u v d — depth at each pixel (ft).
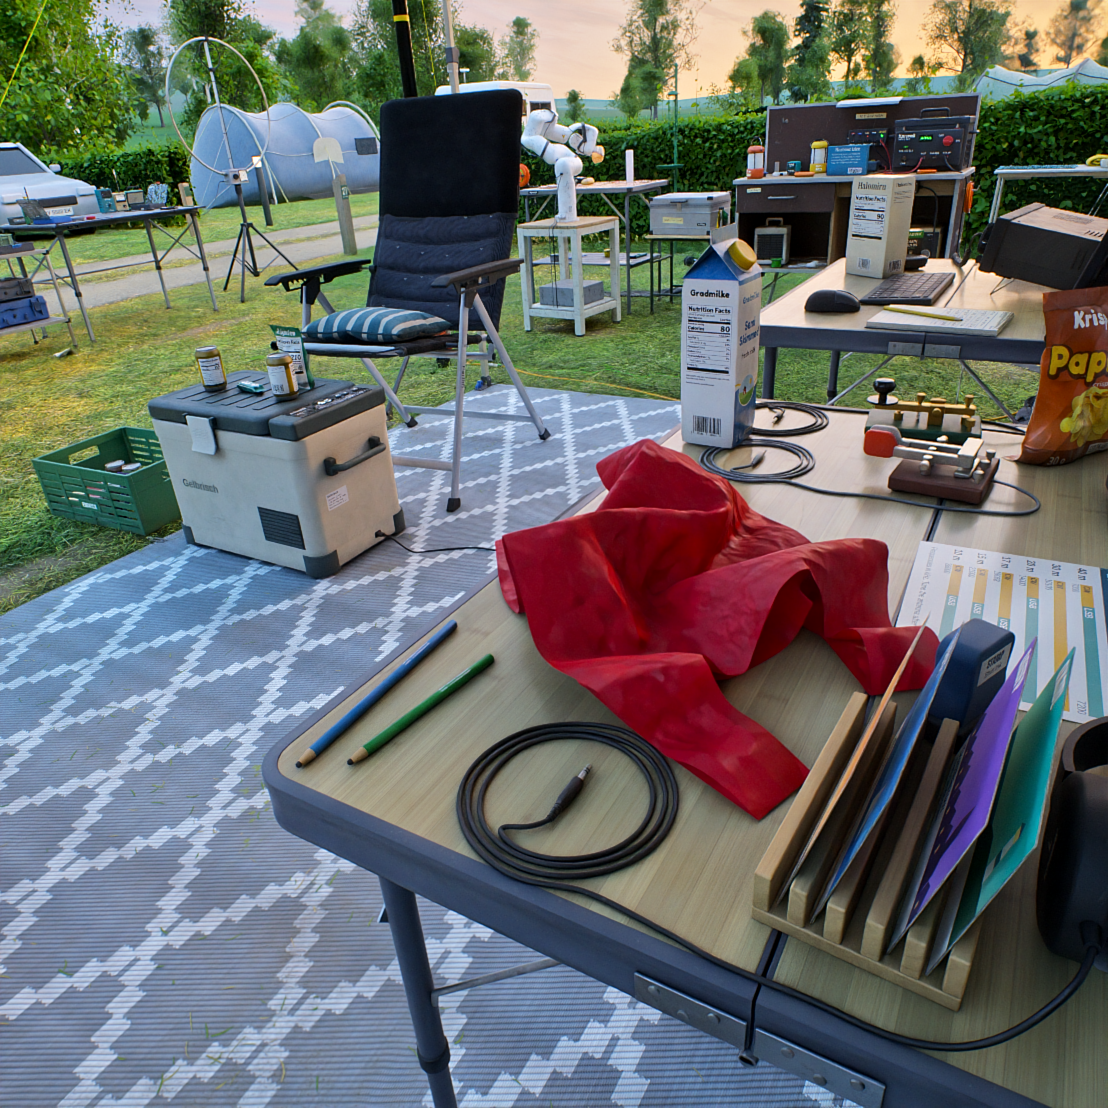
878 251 5.716
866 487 2.582
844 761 1.448
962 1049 0.996
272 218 44.882
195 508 7.559
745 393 2.907
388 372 13.377
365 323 7.785
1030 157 19.152
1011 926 1.175
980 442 2.510
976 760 1.220
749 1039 1.146
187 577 7.278
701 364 2.851
